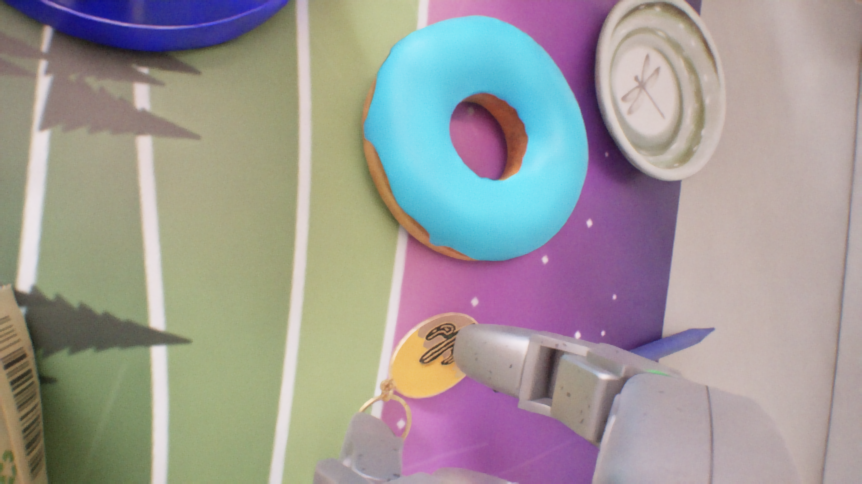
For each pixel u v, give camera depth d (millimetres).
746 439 92
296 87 191
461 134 225
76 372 158
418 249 215
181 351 172
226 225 179
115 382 163
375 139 180
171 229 171
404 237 212
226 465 179
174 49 169
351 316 201
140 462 166
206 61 176
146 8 141
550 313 249
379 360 207
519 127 214
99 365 161
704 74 280
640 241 279
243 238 182
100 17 143
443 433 221
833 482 373
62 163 156
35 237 153
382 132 178
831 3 390
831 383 387
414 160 178
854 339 380
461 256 206
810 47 373
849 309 387
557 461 251
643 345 273
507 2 237
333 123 198
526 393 176
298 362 191
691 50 277
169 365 170
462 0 225
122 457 164
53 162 155
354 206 202
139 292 166
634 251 277
